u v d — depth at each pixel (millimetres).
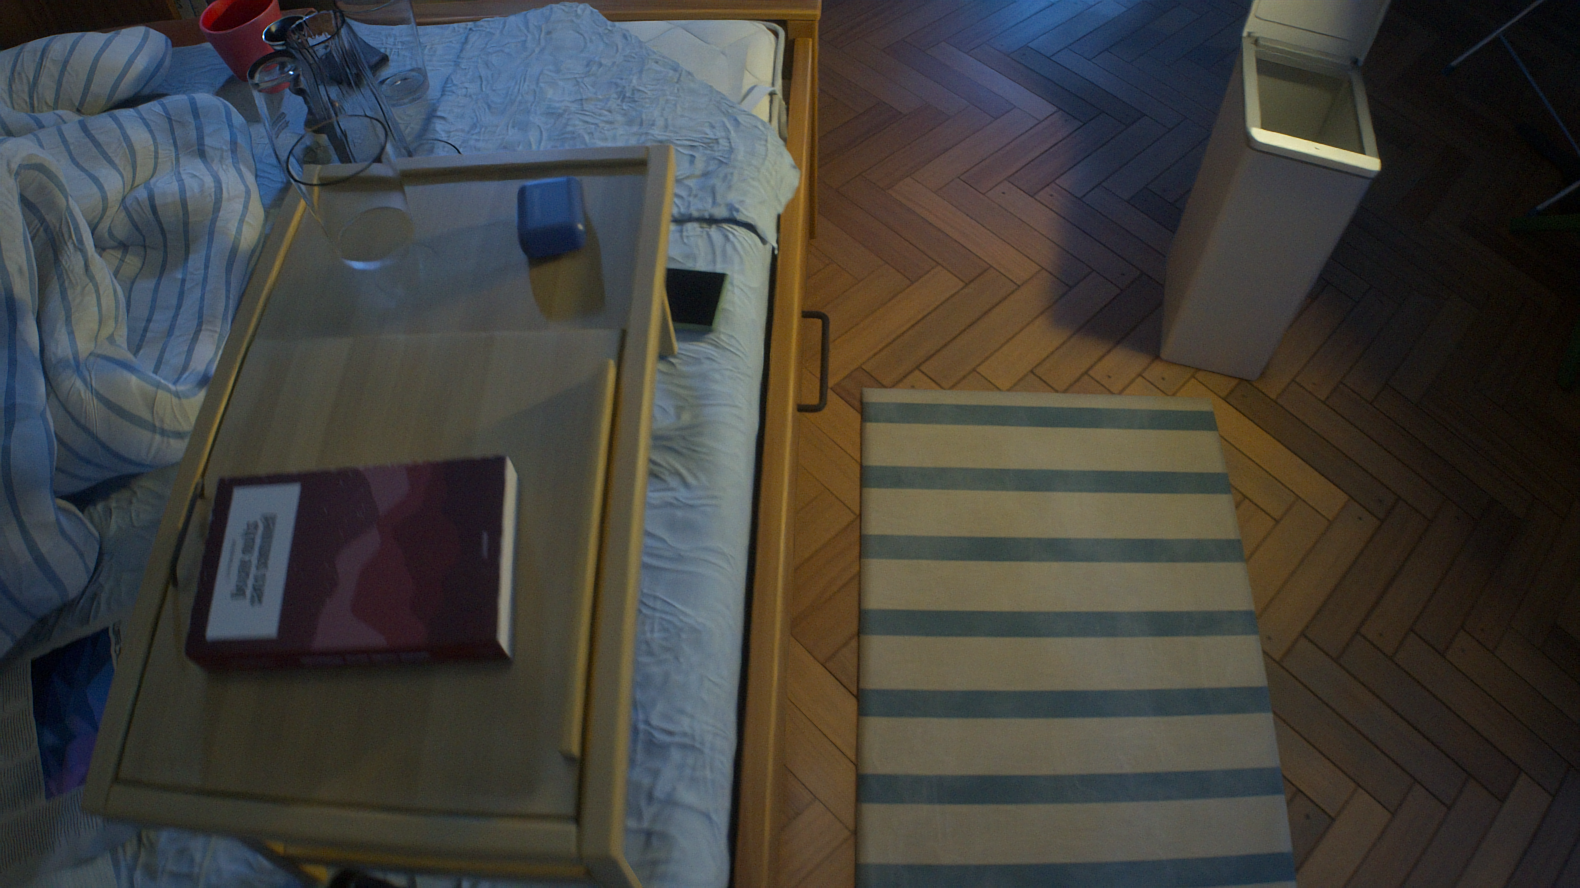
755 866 764
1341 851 1128
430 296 649
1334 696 1251
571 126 1100
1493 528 1391
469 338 622
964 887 1126
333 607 487
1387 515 1412
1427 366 1578
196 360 838
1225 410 1529
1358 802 1163
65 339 756
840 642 1320
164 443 789
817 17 1368
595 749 470
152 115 952
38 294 783
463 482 530
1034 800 1186
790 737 1245
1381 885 1097
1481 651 1275
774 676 860
